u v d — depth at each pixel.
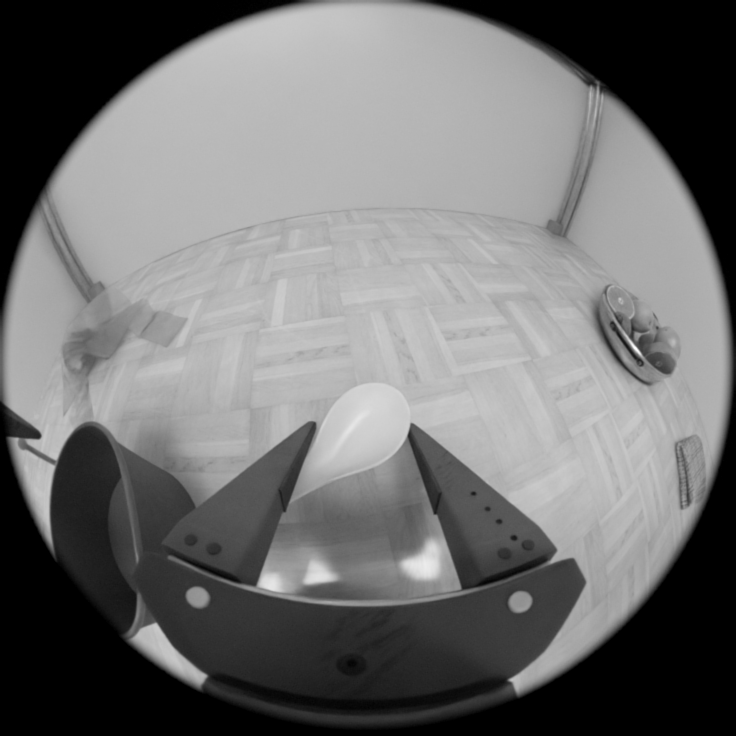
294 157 0.320
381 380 0.188
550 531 0.106
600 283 0.331
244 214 0.391
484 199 0.443
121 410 0.160
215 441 0.154
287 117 0.245
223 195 0.340
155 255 0.378
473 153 0.342
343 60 0.156
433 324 0.226
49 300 0.170
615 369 0.191
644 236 0.214
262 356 0.203
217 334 0.222
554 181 0.372
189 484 0.130
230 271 0.301
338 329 0.222
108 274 0.339
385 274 0.278
